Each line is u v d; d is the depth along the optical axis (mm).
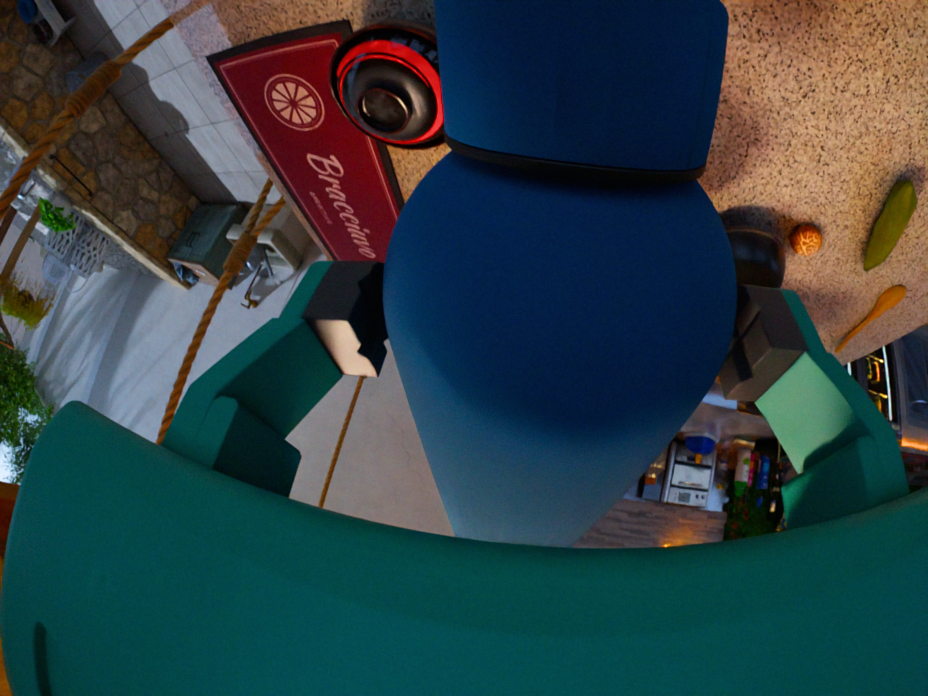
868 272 259
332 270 63
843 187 199
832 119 154
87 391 2195
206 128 1546
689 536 1527
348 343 59
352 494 1822
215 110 1402
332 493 1829
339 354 63
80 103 219
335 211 540
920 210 142
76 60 790
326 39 247
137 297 2583
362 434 1950
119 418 2107
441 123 253
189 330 2347
